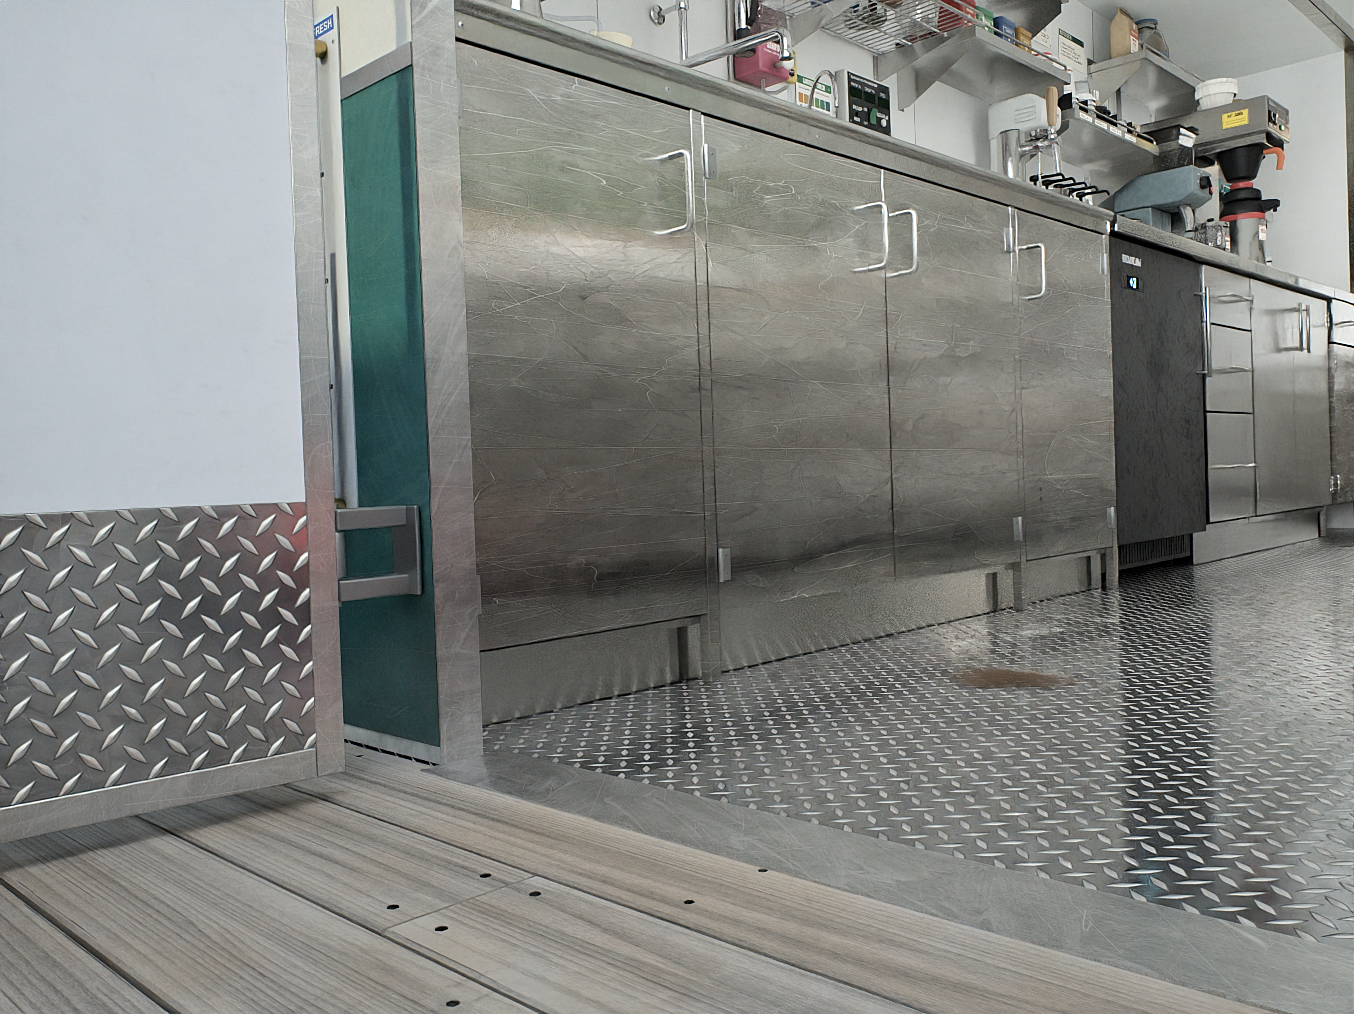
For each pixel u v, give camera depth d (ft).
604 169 5.081
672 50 8.266
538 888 2.835
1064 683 5.210
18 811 3.106
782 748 4.175
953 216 7.248
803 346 6.109
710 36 8.565
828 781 3.709
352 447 4.440
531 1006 2.221
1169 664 5.595
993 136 11.161
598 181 5.054
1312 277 15.439
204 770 3.432
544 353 4.820
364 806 3.614
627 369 5.168
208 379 3.452
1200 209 13.578
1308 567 10.116
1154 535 9.638
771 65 8.582
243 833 3.381
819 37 9.550
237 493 3.506
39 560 3.145
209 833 3.393
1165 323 9.871
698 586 5.491
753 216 5.822
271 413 3.578
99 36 3.260
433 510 4.080
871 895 2.685
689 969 2.338
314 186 3.674
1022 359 7.891
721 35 8.655
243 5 3.532
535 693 4.945
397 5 4.120
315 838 3.307
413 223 4.096
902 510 6.783
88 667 3.224
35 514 3.140
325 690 3.683
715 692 5.298
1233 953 2.301
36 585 3.140
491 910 2.701
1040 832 3.119
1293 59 15.336
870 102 9.858
